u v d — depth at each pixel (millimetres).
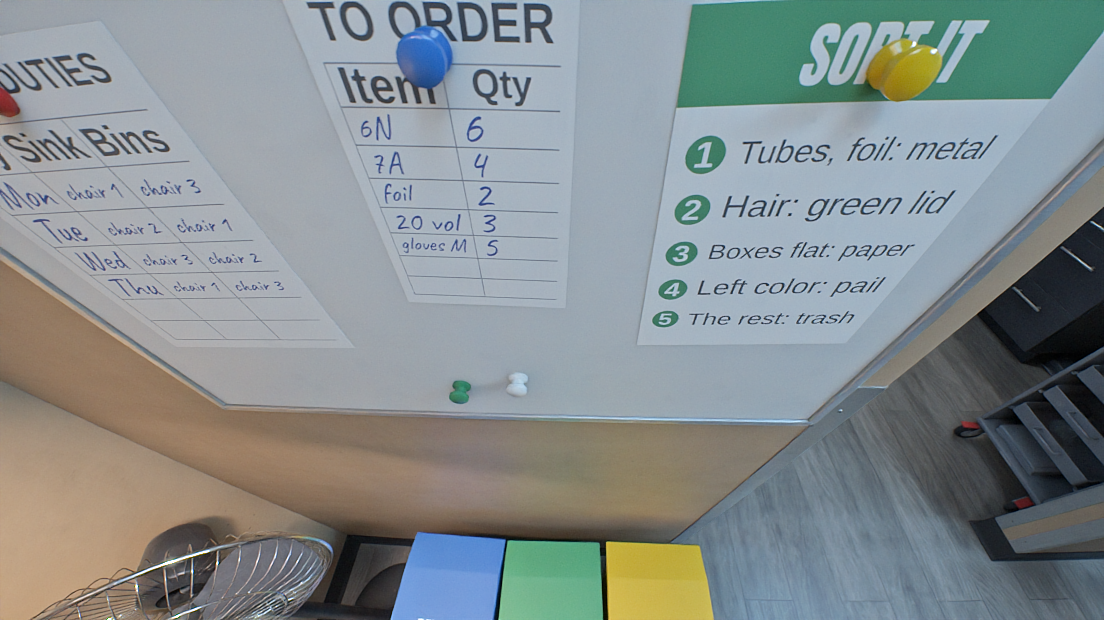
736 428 514
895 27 160
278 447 667
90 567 624
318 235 270
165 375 476
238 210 255
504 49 176
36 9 168
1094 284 1528
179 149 222
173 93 197
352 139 213
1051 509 1142
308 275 303
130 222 267
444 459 667
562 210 244
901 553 1349
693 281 286
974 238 242
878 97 182
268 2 165
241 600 571
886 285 279
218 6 167
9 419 530
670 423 474
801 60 172
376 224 259
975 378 1830
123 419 608
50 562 572
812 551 1372
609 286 296
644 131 203
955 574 1292
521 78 185
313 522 1203
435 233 263
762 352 354
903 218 234
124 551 677
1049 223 243
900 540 1377
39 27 174
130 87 195
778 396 417
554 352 370
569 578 865
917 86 160
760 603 1276
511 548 923
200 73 189
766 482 1549
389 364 403
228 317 351
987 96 177
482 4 163
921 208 227
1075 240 1597
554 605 831
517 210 245
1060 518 1117
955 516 1419
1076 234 1593
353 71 186
